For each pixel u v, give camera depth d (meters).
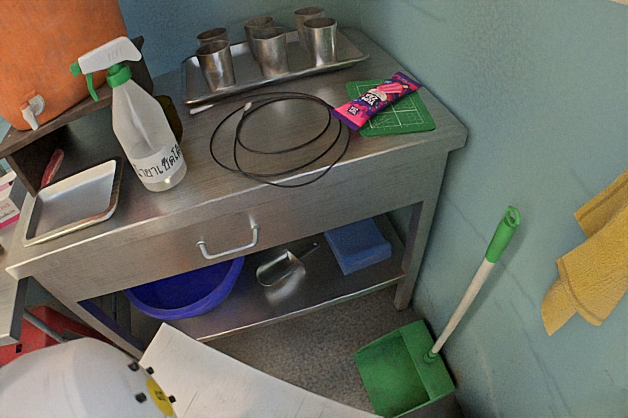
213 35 0.750
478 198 0.626
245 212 0.571
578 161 0.351
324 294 0.959
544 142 0.409
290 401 0.441
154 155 0.480
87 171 0.563
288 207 0.593
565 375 0.428
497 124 0.505
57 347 0.135
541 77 0.371
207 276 1.028
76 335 1.204
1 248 0.575
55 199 0.555
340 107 0.578
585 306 0.301
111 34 0.500
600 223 0.327
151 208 0.513
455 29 0.517
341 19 0.872
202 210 0.517
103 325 0.723
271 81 0.694
